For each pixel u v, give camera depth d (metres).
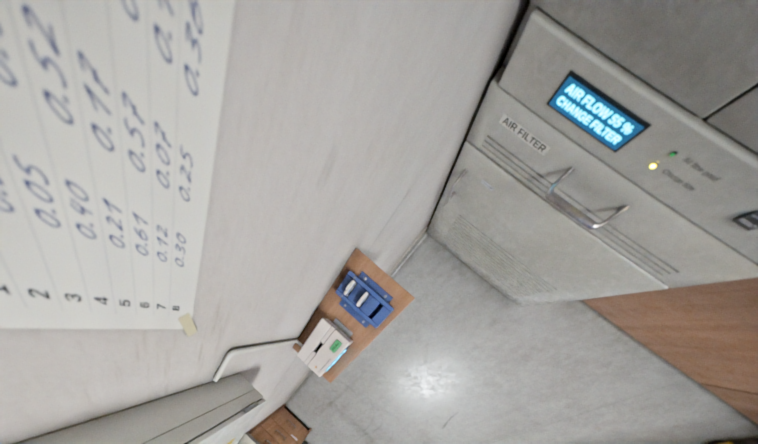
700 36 0.229
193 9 0.104
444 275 1.007
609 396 0.934
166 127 0.123
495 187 0.516
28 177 0.102
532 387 1.038
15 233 0.111
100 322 0.171
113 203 0.128
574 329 0.892
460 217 0.689
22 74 0.086
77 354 0.179
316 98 0.177
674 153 0.296
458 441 1.334
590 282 0.552
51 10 0.083
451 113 0.364
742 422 0.813
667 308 0.611
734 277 0.362
